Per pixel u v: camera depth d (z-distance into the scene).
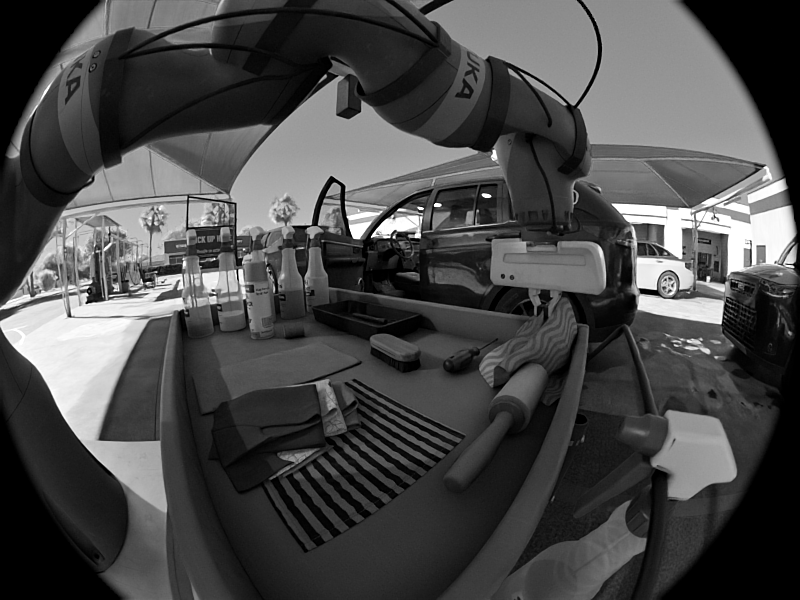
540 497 0.098
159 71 0.083
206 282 9.865
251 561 0.089
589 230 1.388
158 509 0.130
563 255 0.313
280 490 0.172
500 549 0.071
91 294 4.799
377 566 0.105
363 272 3.200
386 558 0.113
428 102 0.201
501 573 0.057
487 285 1.924
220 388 0.332
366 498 0.174
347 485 0.189
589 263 0.279
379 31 0.133
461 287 2.115
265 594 0.063
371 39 0.139
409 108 0.211
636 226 11.560
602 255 0.273
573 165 0.249
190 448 0.166
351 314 0.840
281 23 0.107
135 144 0.115
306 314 0.859
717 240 6.279
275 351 0.521
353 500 0.171
